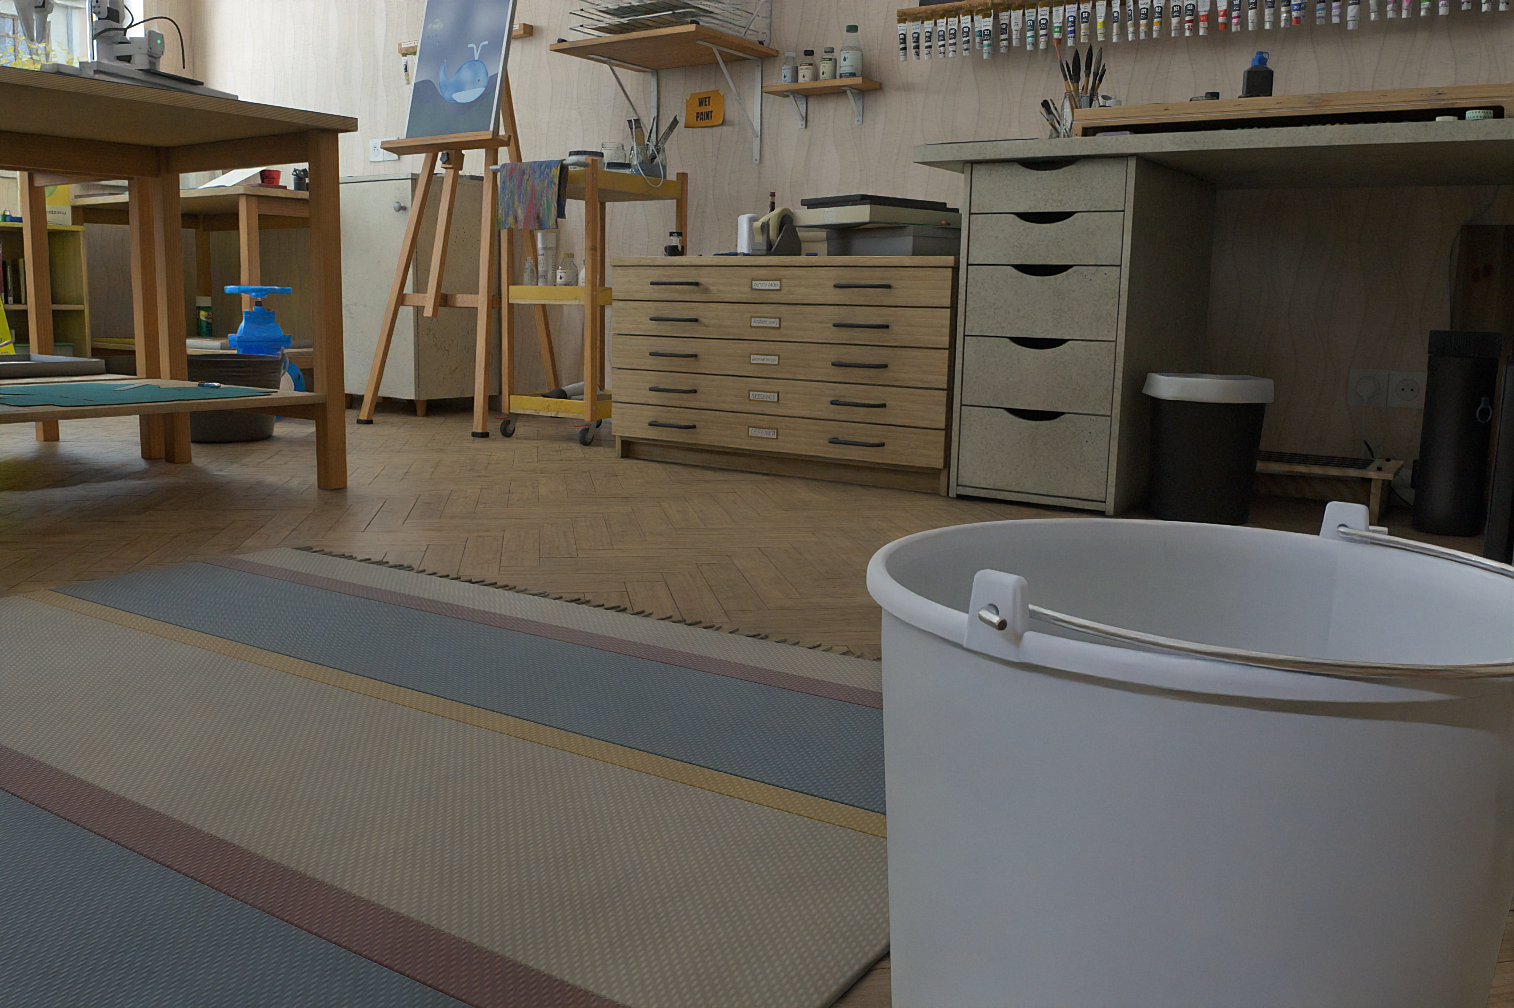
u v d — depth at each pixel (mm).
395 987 710
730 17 3686
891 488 2772
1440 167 2346
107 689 1227
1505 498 2055
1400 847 440
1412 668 411
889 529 2263
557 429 3856
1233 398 2303
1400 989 457
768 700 1250
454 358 4223
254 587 1672
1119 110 2363
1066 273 2439
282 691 1239
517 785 1016
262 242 5144
